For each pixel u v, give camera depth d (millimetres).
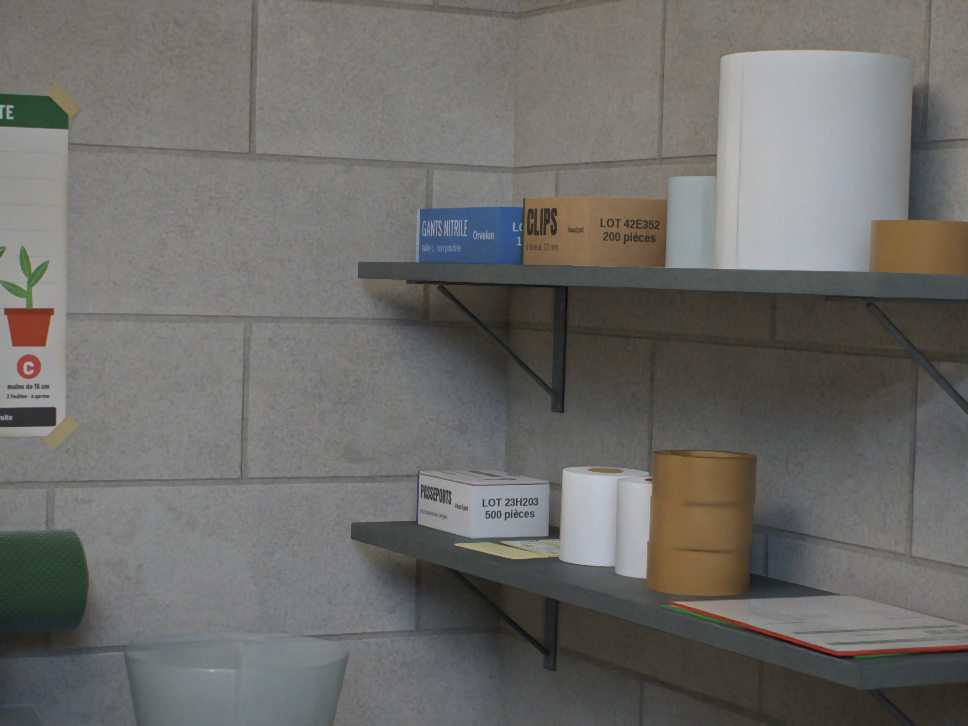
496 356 3042
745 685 2526
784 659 2024
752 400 2518
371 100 2939
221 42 2840
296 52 2887
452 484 2803
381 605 2981
